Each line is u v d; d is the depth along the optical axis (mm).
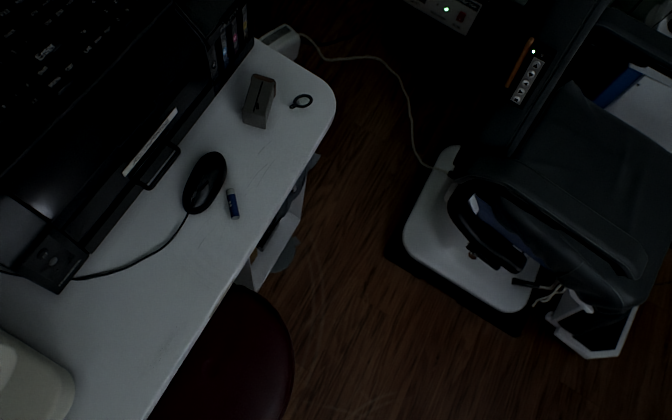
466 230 1229
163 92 676
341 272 1616
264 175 798
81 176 604
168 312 699
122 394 654
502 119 994
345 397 1476
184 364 954
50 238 598
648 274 1171
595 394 1589
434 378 1534
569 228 971
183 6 687
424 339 1574
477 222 1237
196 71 728
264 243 1354
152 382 664
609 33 1188
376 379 1507
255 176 795
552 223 1000
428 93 1935
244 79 860
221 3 726
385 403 1486
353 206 1711
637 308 1613
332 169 1753
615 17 1184
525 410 1539
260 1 1924
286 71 879
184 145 797
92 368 660
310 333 1529
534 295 1684
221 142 809
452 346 1579
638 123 1511
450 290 1605
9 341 606
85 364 661
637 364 1646
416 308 1608
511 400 1544
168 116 714
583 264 1153
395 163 1799
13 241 563
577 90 1294
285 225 1451
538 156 1220
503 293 1594
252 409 943
